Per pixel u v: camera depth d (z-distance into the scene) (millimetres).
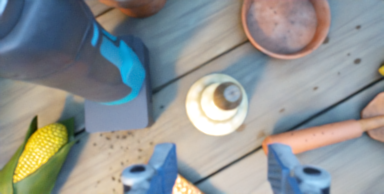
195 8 380
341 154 351
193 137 359
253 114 360
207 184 351
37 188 309
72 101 369
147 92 333
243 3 379
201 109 320
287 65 367
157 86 368
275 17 370
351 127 317
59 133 322
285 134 324
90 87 219
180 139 359
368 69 364
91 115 322
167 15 380
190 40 375
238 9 378
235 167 352
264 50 346
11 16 119
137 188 120
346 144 352
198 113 339
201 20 378
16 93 372
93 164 358
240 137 357
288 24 369
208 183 351
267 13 371
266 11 372
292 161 137
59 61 147
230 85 204
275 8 372
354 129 316
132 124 319
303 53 344
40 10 125
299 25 368
